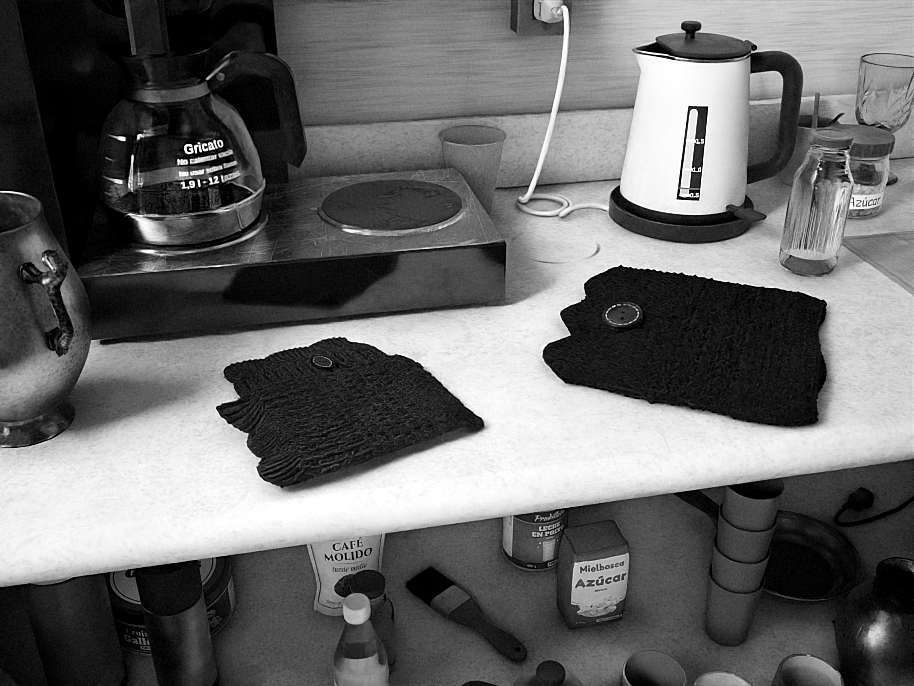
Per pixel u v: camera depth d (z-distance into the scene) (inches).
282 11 46.57
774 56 45.39
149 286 36.53
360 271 38.12
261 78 42.19
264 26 41.19
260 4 40.73
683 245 46.12
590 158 52.98
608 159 53.25
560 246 45.96
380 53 48.53
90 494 29.43
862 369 36.10
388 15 47.73
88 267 36.55
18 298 28.62
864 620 48.46
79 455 31.17
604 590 53.93
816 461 32.21
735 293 40.41
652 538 62.02
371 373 34.29
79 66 40.36
